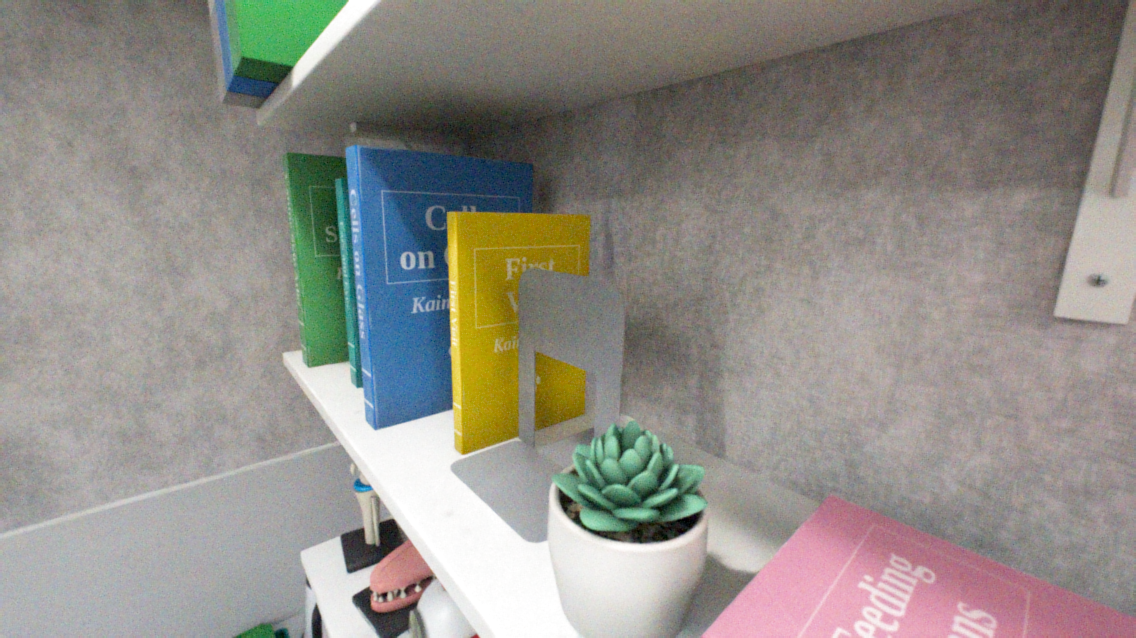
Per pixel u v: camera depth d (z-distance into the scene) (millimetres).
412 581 631
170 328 1069
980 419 268
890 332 298
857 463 322
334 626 620
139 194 998
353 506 1416
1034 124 238
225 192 1091
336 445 1349
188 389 1110
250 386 1191
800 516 329
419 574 636
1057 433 244
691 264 408
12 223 891
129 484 1070
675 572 206
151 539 1110
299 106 508
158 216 1023
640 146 436
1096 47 219
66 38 895
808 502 345
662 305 438
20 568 976
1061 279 237
